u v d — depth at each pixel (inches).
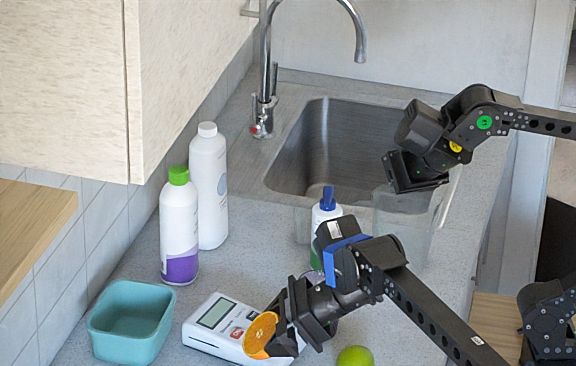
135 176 67.80
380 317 100.37
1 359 86.98
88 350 96.35
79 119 66.91
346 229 78.36
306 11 128.49
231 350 94.83
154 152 68.66
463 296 103.45
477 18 124.40
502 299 108.77
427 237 109.02
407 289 72.49
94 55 64.89
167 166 112.34
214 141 102.92
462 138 88.61
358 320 99.99
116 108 66.03
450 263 106.20
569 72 210.31
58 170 68.75
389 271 73.85
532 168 129.84
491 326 105.90
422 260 106.41
